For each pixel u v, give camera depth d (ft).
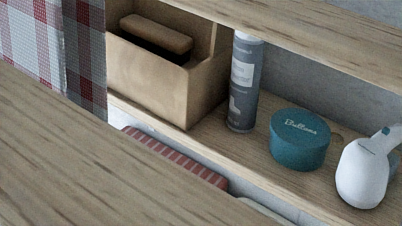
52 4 0.770
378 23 0.547
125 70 2.457
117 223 0.249
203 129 2.355
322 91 2.542
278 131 2.166
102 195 0.265
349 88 2.441
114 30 3.019
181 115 2.299
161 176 0.284
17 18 0.849
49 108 0.332
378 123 2.405
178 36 2.848
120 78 2.503
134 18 3.014
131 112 2.484
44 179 0.271
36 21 0.814
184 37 2.844
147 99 2.419
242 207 0.270
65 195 0.262
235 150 2.238
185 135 2.303
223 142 2.282
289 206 2.934
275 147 2.186
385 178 1.914
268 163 2.180
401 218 1.953
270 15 0.548
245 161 2.176
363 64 0.498
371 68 0.494
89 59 0.927
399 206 2.013
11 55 0.904
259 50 2.183
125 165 0.289
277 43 0.555
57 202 0.257
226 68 2.502
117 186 0.273
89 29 0.897
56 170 0.278
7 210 0.264
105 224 0.248
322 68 2.497
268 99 2.664
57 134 0.308
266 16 0.551
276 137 2.150
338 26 0.523
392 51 0.484
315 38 0.522
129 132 3.468
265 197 3.028
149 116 2.412
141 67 2.372
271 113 2.544
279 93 2.711
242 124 2.337
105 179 0.277
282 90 2.692
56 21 0.778
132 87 2.464
